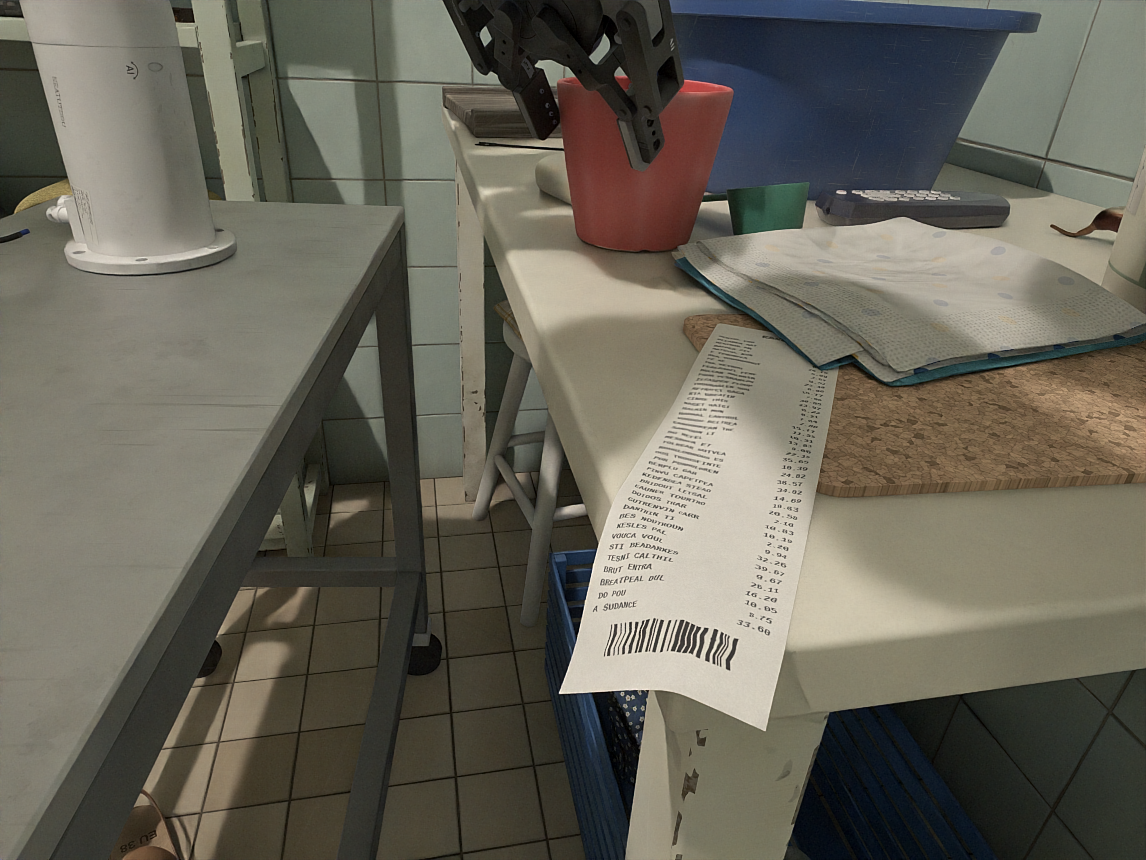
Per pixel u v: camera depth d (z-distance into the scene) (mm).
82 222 572
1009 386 310
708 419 277
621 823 675
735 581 199
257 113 1154
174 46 548
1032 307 355
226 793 933
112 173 543
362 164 1253
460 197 1217
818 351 320
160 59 533
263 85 1137
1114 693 714
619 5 339
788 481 240
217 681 1085
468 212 1231
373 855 680
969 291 366
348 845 674
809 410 281
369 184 1270
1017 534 225
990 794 883
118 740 235
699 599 192
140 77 526
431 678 1108
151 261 566
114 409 383
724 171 634
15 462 336
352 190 1270
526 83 438
